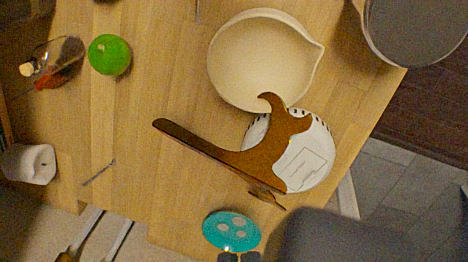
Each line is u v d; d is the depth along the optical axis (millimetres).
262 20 329
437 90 1336
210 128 445
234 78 366
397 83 365
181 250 618
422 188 1639
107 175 535
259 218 528
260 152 371
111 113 460
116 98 444
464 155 1486
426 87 1338
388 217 1792
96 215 596
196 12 354
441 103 1364
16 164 471
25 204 603
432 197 1661
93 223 582
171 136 440
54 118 486
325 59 365
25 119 499
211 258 616
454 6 217
